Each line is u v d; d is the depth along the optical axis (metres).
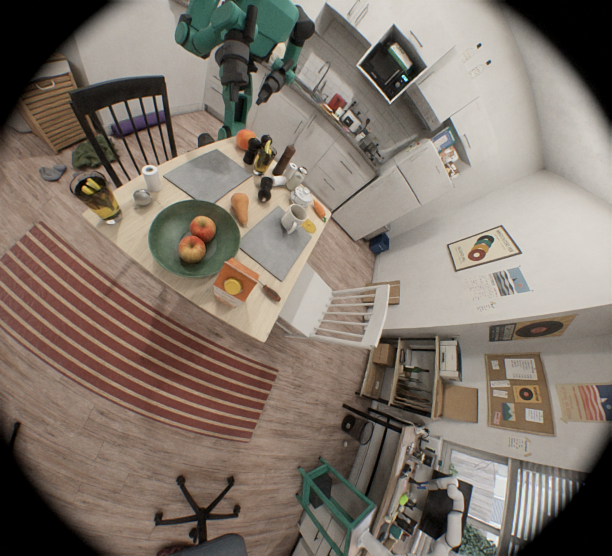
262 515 0.609
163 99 0.328
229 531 0.443
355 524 0.418
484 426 0.688
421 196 1.315
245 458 0.758
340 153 1.339
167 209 0.303
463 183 1.335
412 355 1.684
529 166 0.747
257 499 0.657
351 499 0.838
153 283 0.767
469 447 0.700
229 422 0.799
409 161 1.108
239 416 0.850
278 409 1.027
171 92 0.766
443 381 1.154
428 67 0.547
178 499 0.415
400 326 1.498
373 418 1.074
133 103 0.582
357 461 1.244
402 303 1.647
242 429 0.827
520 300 0.665
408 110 1.037
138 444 0.445
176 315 0.816
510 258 0.832
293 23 0.247
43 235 0.334
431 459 0.750
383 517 0.475
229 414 0.819
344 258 2.019
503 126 0.675
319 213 0.737
